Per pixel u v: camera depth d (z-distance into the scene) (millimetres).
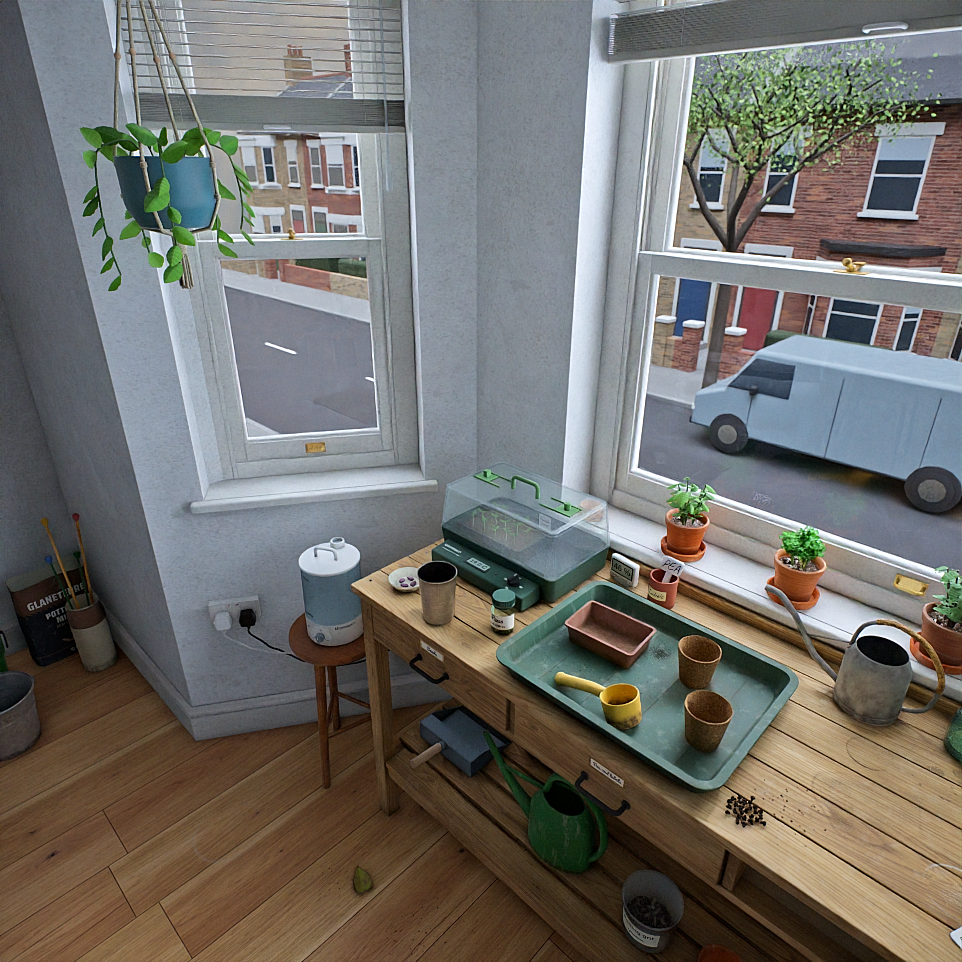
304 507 1964
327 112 1593
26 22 1363
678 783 1095
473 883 1785
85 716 2310
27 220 1773
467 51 1562
